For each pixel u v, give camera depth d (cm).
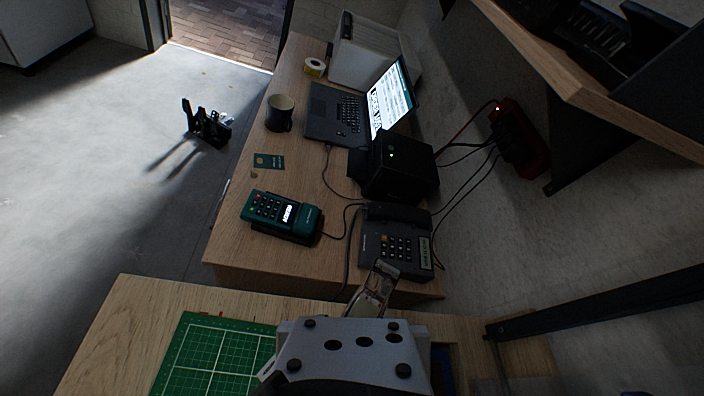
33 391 79.5
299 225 60.0
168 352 33.4
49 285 96.5
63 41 158.6
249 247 58.8
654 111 26.3
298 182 74.7
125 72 174.8
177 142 155.7
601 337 39.0
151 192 132.2
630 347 35.6
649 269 35.8
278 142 81.4
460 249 73.1
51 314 91.9
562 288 46.0
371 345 12.0
